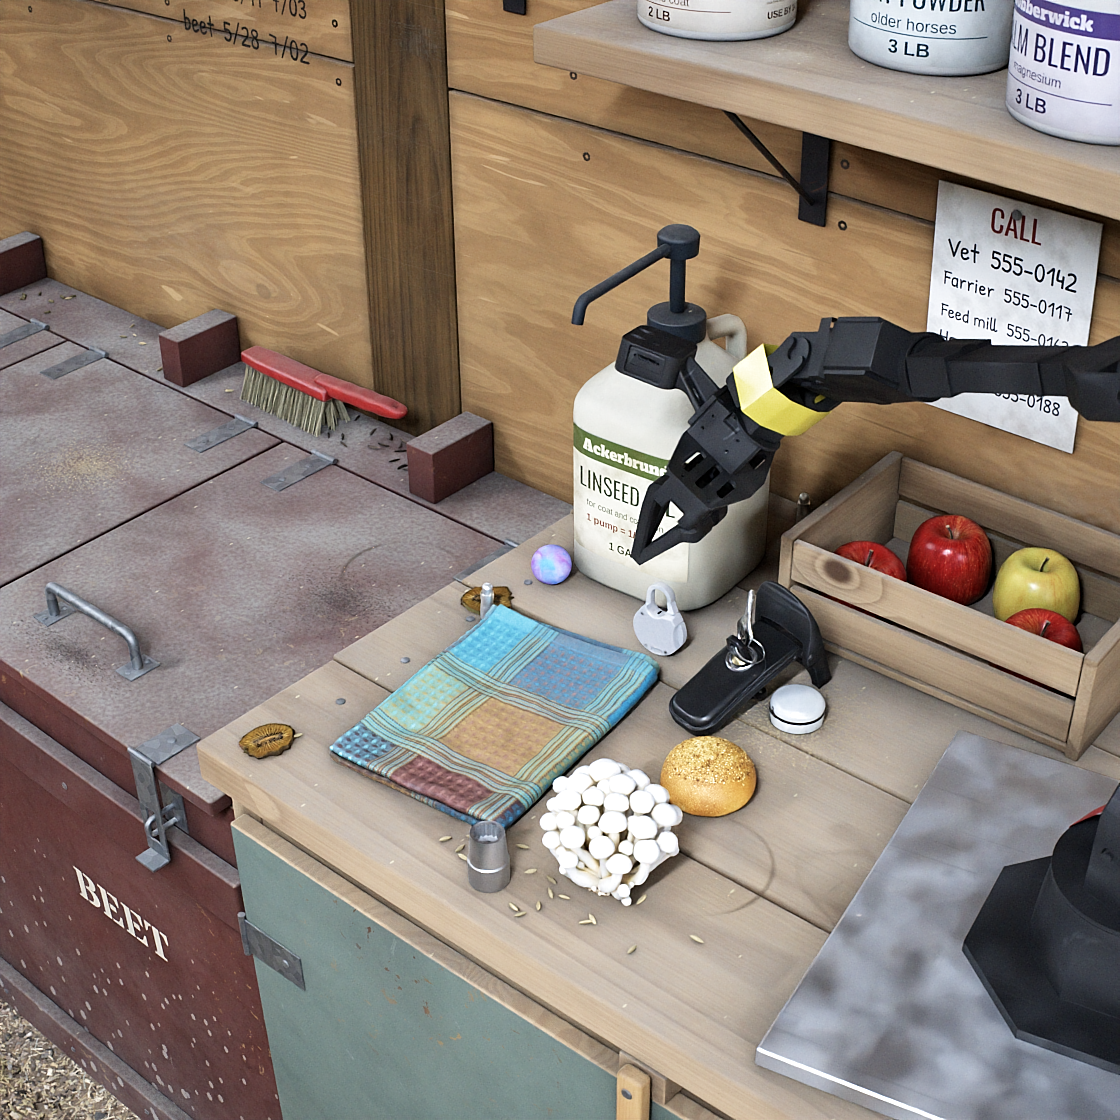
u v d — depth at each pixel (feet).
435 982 4.253
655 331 4.123
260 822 4.646
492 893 4.083
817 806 4.325
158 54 6.770
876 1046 3.594
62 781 5.647
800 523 4.817
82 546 6.084
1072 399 3.207
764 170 5.068
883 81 3.983
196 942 5.641
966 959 3.798
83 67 7.158
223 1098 6.131
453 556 6.002
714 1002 3.784
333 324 6.766
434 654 4.879
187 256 7.235
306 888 4.491
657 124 5.258
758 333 5.362
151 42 6.767
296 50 6.196
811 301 5.169
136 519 6.231
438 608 5.067
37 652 5.555
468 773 4.377
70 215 7.722
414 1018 4.414
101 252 7.677
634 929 3.978
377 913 4.338
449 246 6.125
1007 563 4.814
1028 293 4.633
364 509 6.267
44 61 7.338
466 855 4.193
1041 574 4.730
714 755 4.314
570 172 5.587
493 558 5.980
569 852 3.945
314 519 6.214
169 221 7.214
